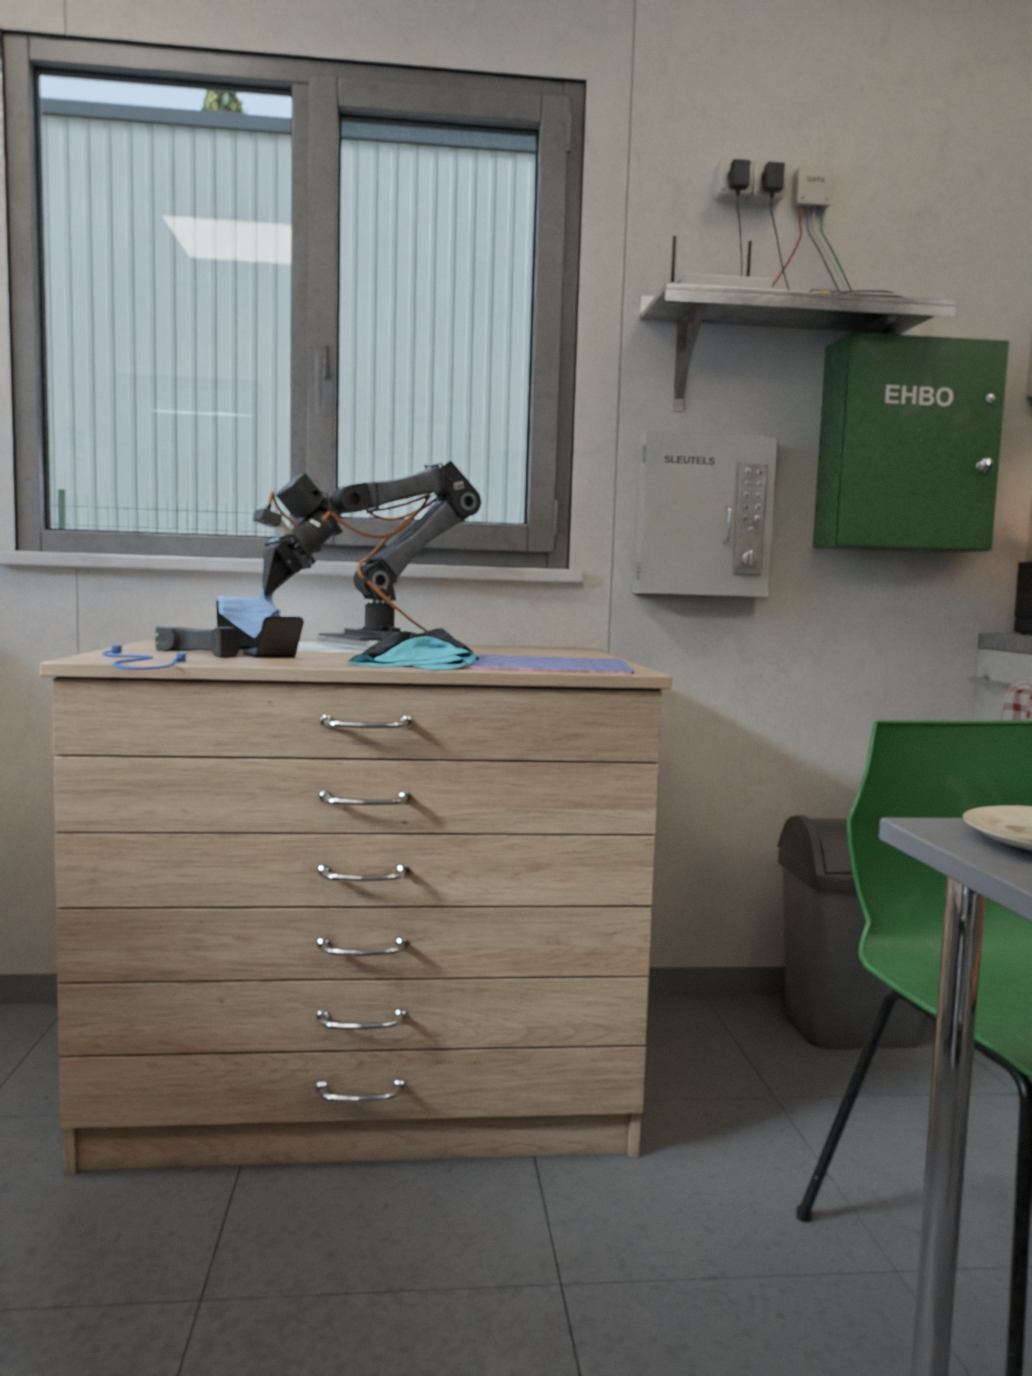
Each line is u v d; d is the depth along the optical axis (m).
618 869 1.672
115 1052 1.621
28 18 2.085
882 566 2.397
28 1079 1.962
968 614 2.432
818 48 2.250
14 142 2.121
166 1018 1.623
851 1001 2.181
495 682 1.604
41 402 2.205
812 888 2.163
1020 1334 1.153
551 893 1.665
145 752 1.573
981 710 2.421
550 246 2.232
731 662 2.386
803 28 2.242
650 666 2.367
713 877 2.440
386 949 1.607
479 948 1.663
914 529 2.239
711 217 2.267
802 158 2.273
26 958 2.296
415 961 1.654
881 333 2.205
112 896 1.593
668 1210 1.608
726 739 2.405
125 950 1.604
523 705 1.625
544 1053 1.694
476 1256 1.484
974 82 2.293
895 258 2.319
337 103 2.157
